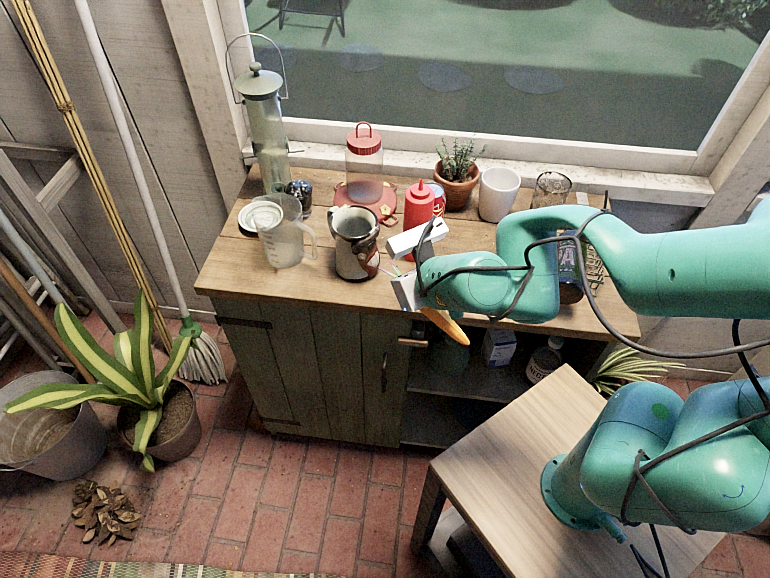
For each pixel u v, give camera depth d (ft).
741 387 1.662
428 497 3.200
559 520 2.648
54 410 5.117
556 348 3.652
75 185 4.615
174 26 3.231
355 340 3.467
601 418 2.108
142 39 3.416
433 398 5.215
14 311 4.923
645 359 5.120
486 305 1.860
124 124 3.670
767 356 4.534
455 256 1.988
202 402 5.489
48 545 4.572
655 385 2.046
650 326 4.967
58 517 4.725
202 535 4.637
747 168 3.474
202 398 5.520
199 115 3.738
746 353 5.232
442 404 5.173
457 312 2.214
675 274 1.469
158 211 4.740
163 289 5.756
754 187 3.584
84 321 6.167
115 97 3.535
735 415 1.609
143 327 4.296
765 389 1.582
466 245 3.420
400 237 2.246
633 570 2.502
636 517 1.822
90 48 3.300
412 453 5.154
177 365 4.505
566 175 3.763
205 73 3.462
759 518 1.492
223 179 4.204
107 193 4.275
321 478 4.986
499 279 1.872
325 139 3.957
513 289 1.921
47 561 4.463
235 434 5.261
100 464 5.042
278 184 3.499
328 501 4.846
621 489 1.776
